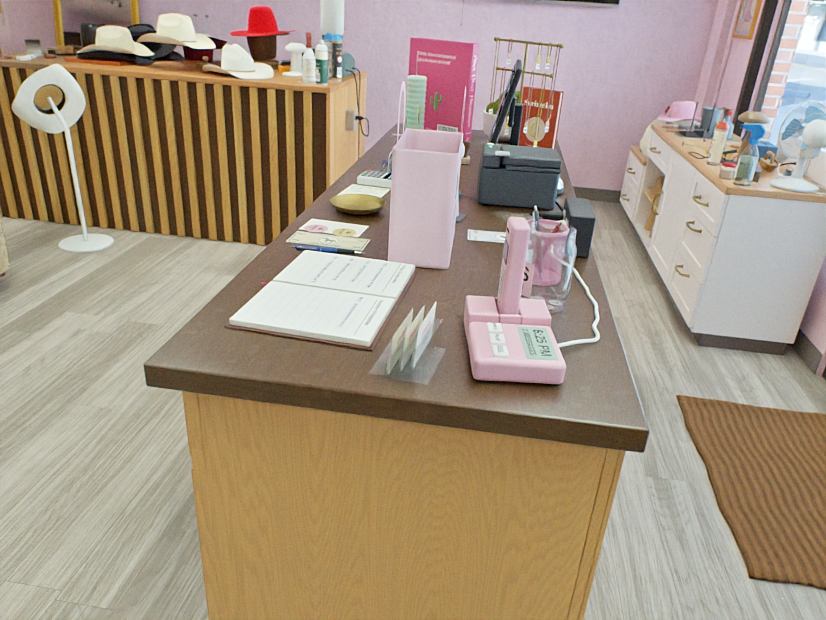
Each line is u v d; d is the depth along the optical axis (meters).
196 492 0.934
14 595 1.534
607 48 4.630
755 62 3.865
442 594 0.951
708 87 4.437
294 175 3.534
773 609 1.629
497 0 4.600
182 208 3.728
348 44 4.871
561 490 0.838
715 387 2.604
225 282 3.251
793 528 1.888
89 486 1.881
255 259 1.169
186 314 2.907
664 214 3.540
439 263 1.172
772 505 1.973
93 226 3.879
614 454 0.803
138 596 1.552
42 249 3.502
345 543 0.935
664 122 4.297
